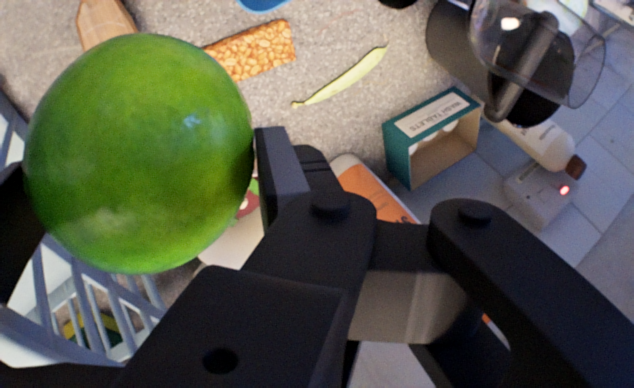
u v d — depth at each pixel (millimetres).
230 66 316
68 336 398
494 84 446
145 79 58
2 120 200
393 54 419
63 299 352
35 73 223
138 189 58
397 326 52
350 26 365
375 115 472
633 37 648
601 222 446
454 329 51
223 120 69
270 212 58
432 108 487
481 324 56
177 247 70
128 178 57
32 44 205
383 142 514
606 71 605
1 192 59
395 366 428
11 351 87
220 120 68
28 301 348
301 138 436
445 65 422
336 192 52
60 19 209
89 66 57
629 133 508
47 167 54
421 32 415
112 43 61
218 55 303
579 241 444
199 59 69
